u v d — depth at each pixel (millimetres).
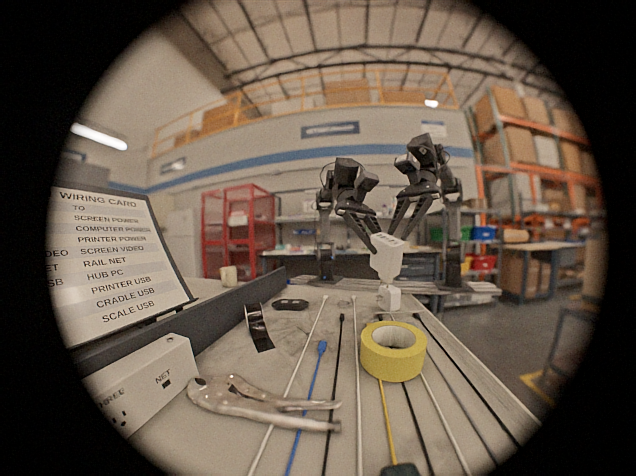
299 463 106
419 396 179
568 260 1445
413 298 564
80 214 160
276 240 2915
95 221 183
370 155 2642
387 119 2566
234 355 280
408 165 313
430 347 286
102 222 196
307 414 168
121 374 107
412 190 351
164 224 2998
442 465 86
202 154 3094
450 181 516
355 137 2659
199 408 152
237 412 151
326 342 330
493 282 2295
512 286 1877
